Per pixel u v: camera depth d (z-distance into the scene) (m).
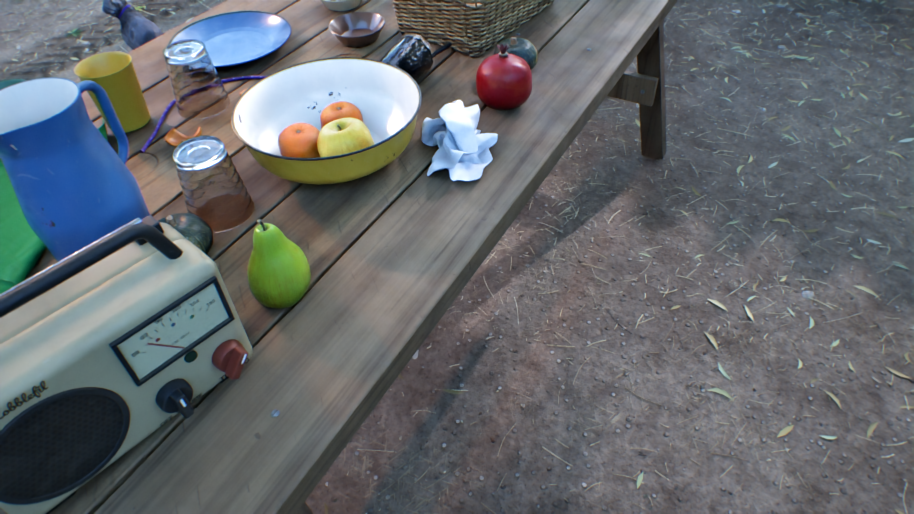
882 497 1.279
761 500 1.285
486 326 1.636
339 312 0.699
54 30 3.025
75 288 0.534
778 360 1.525
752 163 2.075
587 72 1.052
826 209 1.904
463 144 0.857
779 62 2.537
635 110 2.330
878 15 2.797
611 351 1.565
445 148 0.858
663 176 2.046
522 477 1.340
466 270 0.752
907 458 1.335
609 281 1.730
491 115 0.971
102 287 0.533
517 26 1.174
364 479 1.351
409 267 0.745
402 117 0.920
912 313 1.609
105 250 0.501
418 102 0.846
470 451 1.388
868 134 2.167
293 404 0.617
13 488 0.499
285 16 1.257
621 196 1.984
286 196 0.854
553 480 1.333
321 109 0.960
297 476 0.564
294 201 0.841
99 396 0.521
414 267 0.744
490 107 0.987
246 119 0.875
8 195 0.874
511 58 0.942
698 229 1.864
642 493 1.305
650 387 1.487
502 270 1.776
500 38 1.132
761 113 2.283
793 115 2.266
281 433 0.595
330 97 0.965
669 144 2.166
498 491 1.320
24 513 0.519
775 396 1.456
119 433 0.555
